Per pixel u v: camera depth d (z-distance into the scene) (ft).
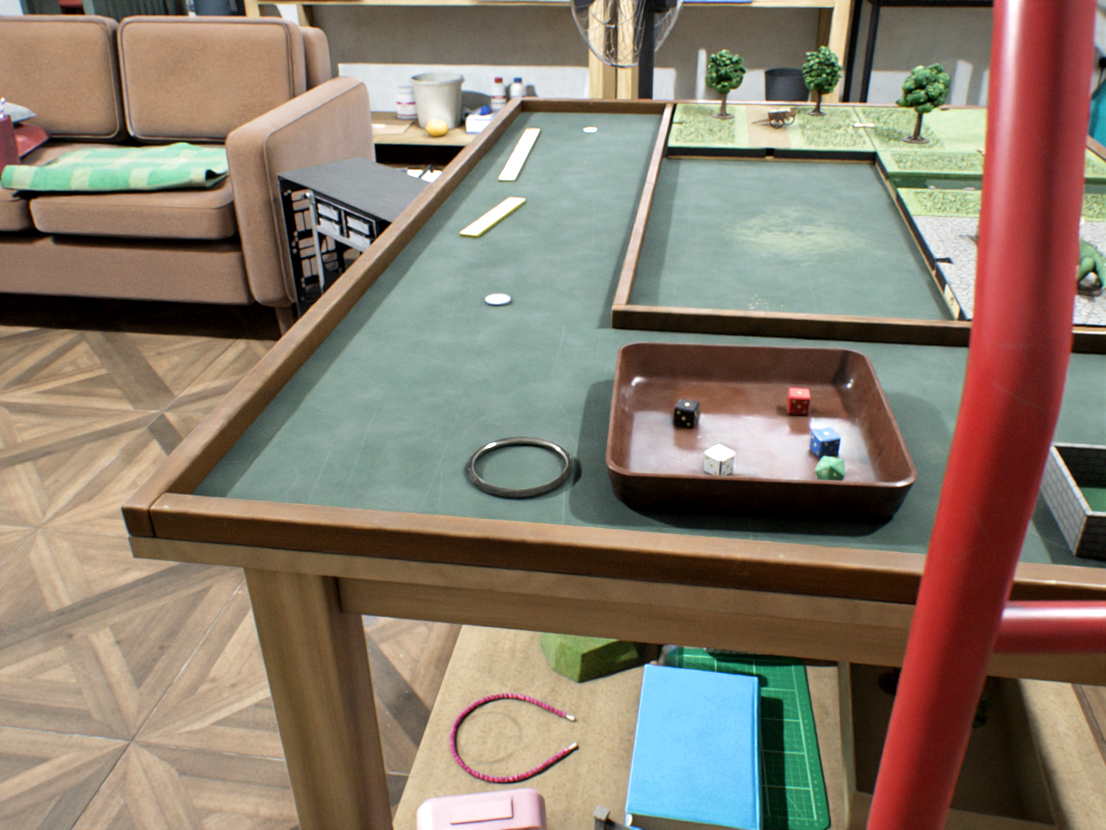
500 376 2.651
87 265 8.361
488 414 2.464
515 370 2.682
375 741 2.659
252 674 5.082
